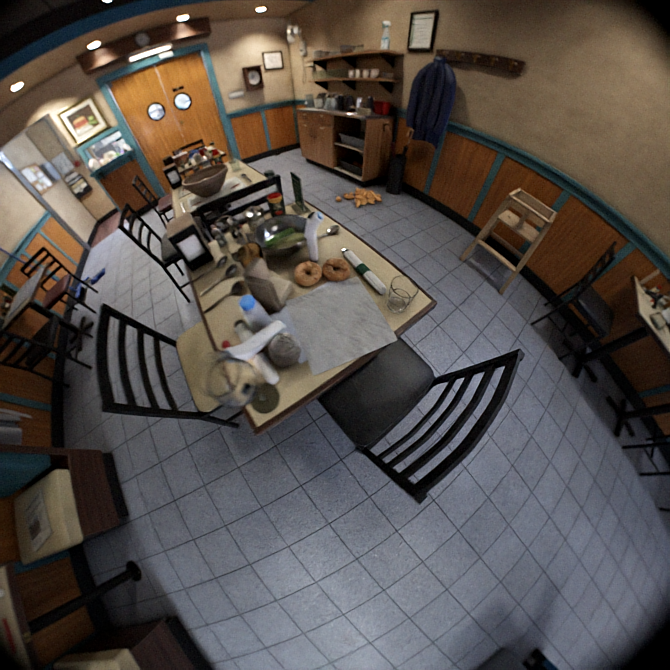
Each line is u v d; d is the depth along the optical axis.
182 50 1.189
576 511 0.585
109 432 1.038
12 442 0.527
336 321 0.540
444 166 1.632
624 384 0.850
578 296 0.853
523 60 0.500
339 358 0.491
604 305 0.816
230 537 0.777
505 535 0.649
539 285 1.423
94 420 1.072
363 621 0.513
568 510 0.608
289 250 0.602
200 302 0.600
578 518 0.557
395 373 0.739
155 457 0.982
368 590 0.612
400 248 1.728
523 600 0.400
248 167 1.168
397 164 1.877
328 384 0.465
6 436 0.493
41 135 1.140
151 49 0.955
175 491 0.888
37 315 1.147
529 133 0.824
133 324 0.645
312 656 0.399
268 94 2.290
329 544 0.765
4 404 0.592
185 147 1.773
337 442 1.041
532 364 1.139
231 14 1.007
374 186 2.347
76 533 0.419
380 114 1.619
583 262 0.964
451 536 0.715
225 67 1.650
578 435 0.827
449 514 0.781
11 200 0.888
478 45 0.616
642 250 0.523
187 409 1.144
